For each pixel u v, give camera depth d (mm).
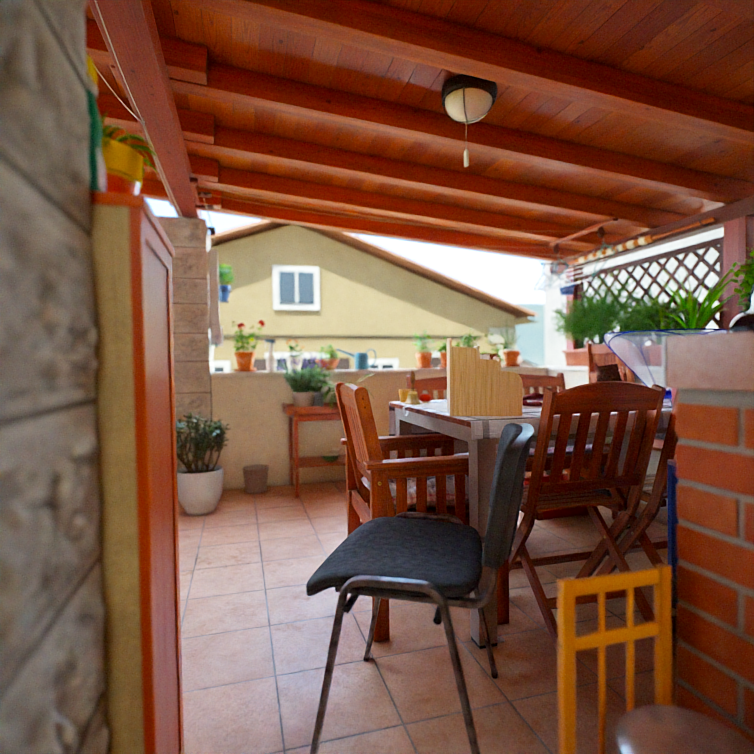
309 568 2424
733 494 829
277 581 2283
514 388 1821
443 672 1593
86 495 743
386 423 4348
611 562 2188
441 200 3863
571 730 870
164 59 2133
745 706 813
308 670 1614
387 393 4345
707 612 877
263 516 3271
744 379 797
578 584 871
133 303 836
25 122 541
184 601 2102
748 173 3049
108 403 830
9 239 490
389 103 2521
